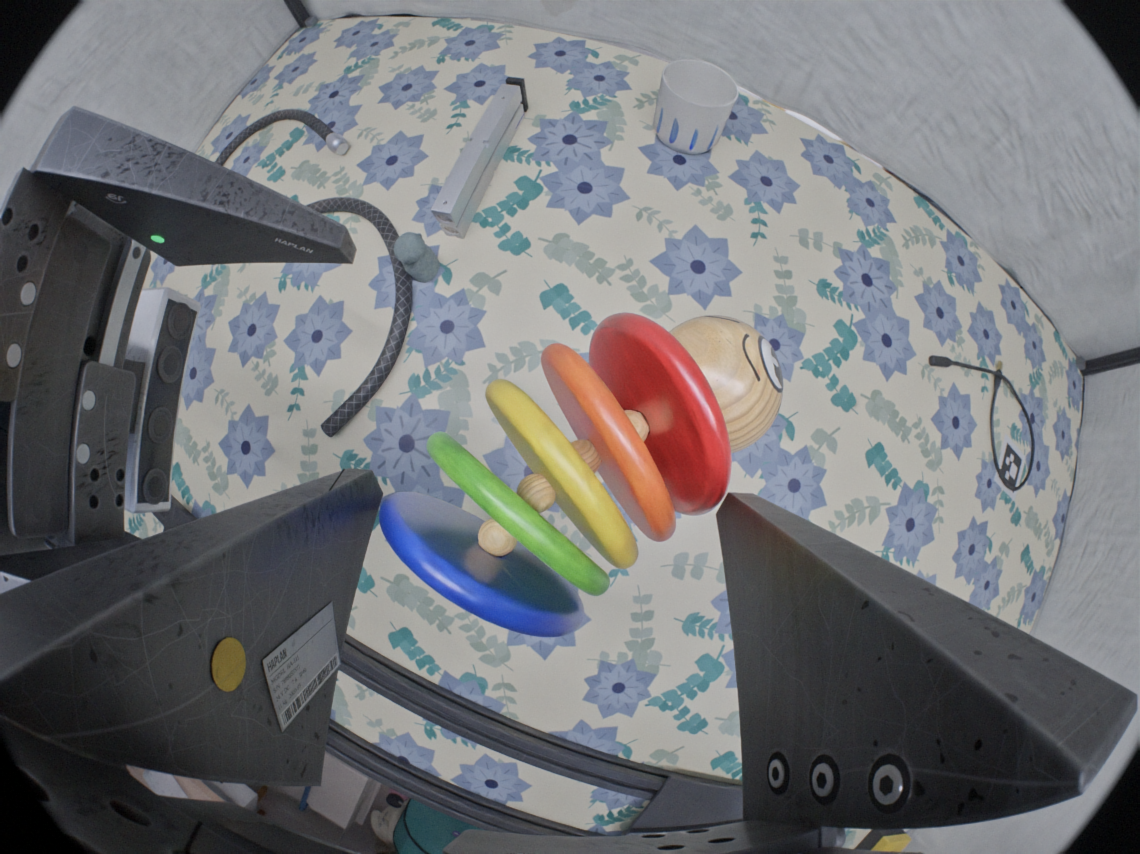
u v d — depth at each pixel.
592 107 0.440
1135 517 0.220
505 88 0.386
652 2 0.360
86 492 0.070
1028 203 0.289
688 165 0.431
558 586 0.112
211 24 0.303
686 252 0.423
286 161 0.445
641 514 0.099
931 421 0.405
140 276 0.093
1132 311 0.221
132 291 0.091
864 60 0.297
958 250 0.421
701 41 0.388
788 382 0.412
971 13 0.137
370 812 1.164
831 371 0.412
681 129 0.387
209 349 0.427
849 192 0.428
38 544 0.053
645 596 0.399
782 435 0.408
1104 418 0.337
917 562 0.394
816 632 0.055
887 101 0.329
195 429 0.420
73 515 0.064
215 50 0.354
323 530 0.075
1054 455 0.396
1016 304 0.414
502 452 0.412
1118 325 0.267
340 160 0.442
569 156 0.434
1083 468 0.374
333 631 0.075
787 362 0.413
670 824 0.342
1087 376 0.394
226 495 0.413
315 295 0.428
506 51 0.451
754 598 0.079
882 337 0.414
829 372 0.412
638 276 0.422
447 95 0.446
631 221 0.427
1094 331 0.327
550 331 0.419
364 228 0.433
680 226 0.426
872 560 0.056
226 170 0.070
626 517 0.405
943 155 0.344
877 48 0.270
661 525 0.095
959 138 0.302
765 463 0.406
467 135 0.439
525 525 0.083
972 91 0.228
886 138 0.382
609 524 0.088
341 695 0.395
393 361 0.409
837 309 0.417
